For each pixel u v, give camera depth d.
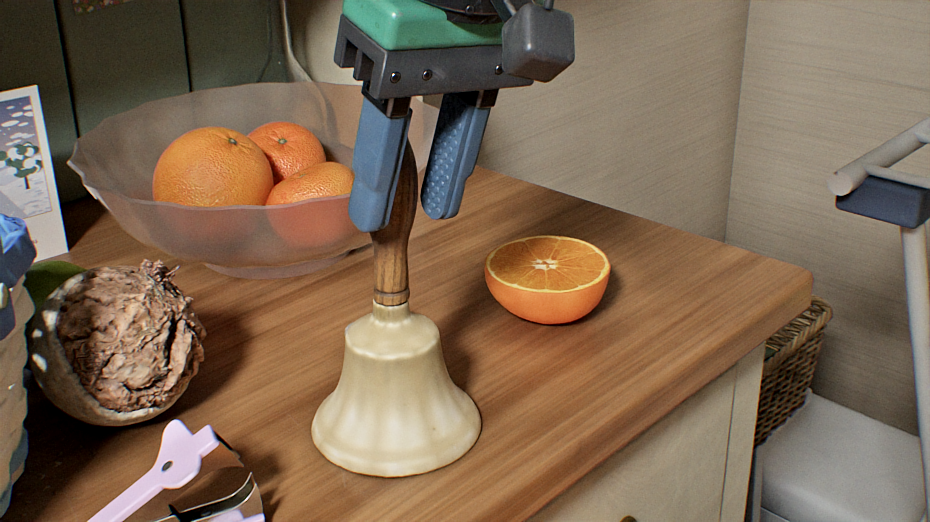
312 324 0.616
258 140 0.718
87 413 0.494
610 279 0.661
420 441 0.489
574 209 0.762
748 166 1.598
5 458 0.442
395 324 0.488
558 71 0.356
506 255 0.622
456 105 0.442
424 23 0.387
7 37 0.720
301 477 0.487
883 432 1.491
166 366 0.500
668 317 0.616
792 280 0.657
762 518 1.432
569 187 1.317
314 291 0.653
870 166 0.678
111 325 0.488
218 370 0.572
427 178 0.468
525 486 0.487
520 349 0.586
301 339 0.600
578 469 0.518
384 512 0.463
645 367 0.567
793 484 1.392
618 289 0.649
